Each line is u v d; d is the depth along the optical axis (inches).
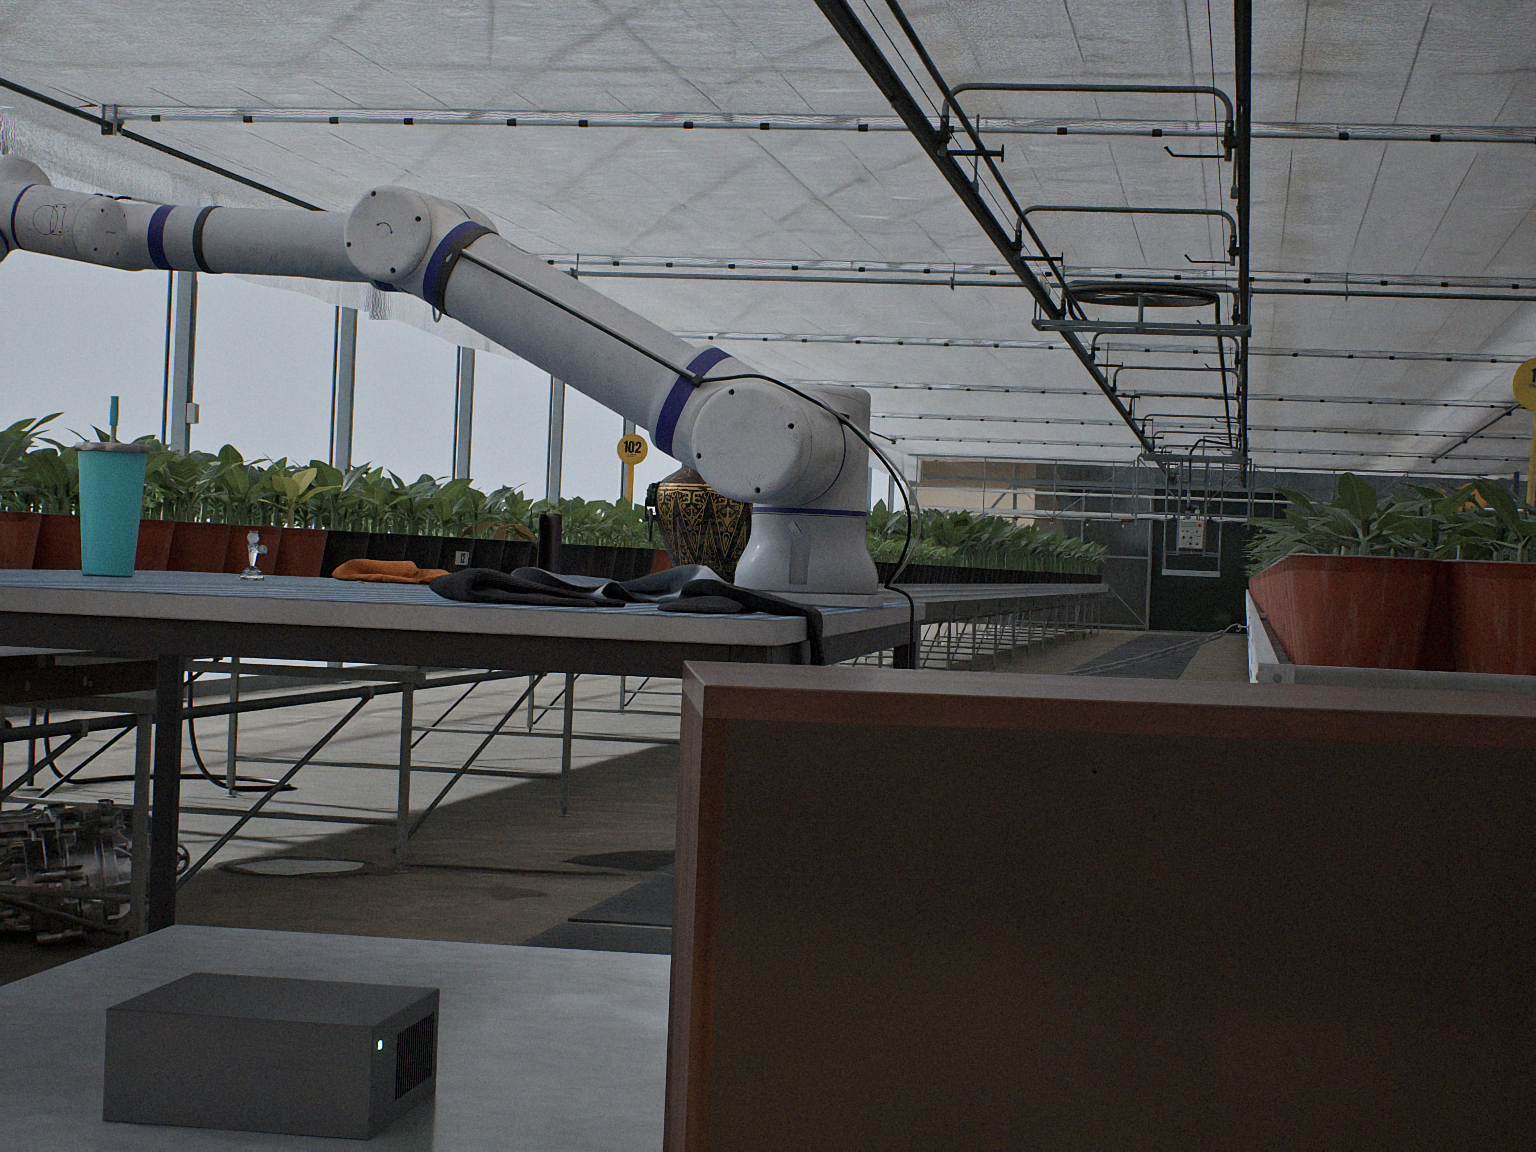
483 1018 156.00
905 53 409.09
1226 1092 84.89
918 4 374.61
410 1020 128.72
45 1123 122.88
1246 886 84.90
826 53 414.34
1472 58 393.68
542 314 149.49
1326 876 85.05
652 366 147.39
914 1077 84.30
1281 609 189.03
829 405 150.43
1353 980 85.12
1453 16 366.68
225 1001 127.28
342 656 111.04
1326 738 85.03
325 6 392.18
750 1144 84.00
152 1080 123.69
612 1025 155.52
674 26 395.44
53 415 209.68
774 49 412.43
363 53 430.23
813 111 469.26
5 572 149.62
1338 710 85.06
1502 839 85.39
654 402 147.02
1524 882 85.44
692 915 85.39
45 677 222.64
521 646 110.10
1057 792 84.52
